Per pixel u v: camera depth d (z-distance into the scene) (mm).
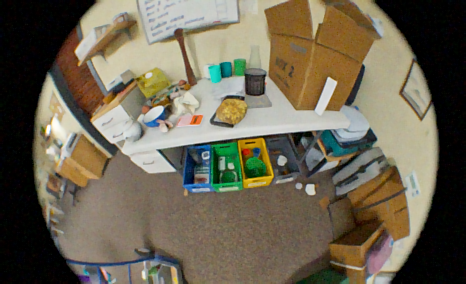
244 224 825
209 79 675
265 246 704
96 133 945
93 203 833
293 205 870
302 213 818
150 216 858
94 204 828
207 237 773
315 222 750
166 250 680
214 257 672
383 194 410
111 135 552
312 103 408
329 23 124
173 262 615
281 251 661
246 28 478
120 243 619
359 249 274
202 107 489
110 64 403
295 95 414
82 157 741
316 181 962
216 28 465
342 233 584
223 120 383
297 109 435
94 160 989
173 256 654
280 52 417
